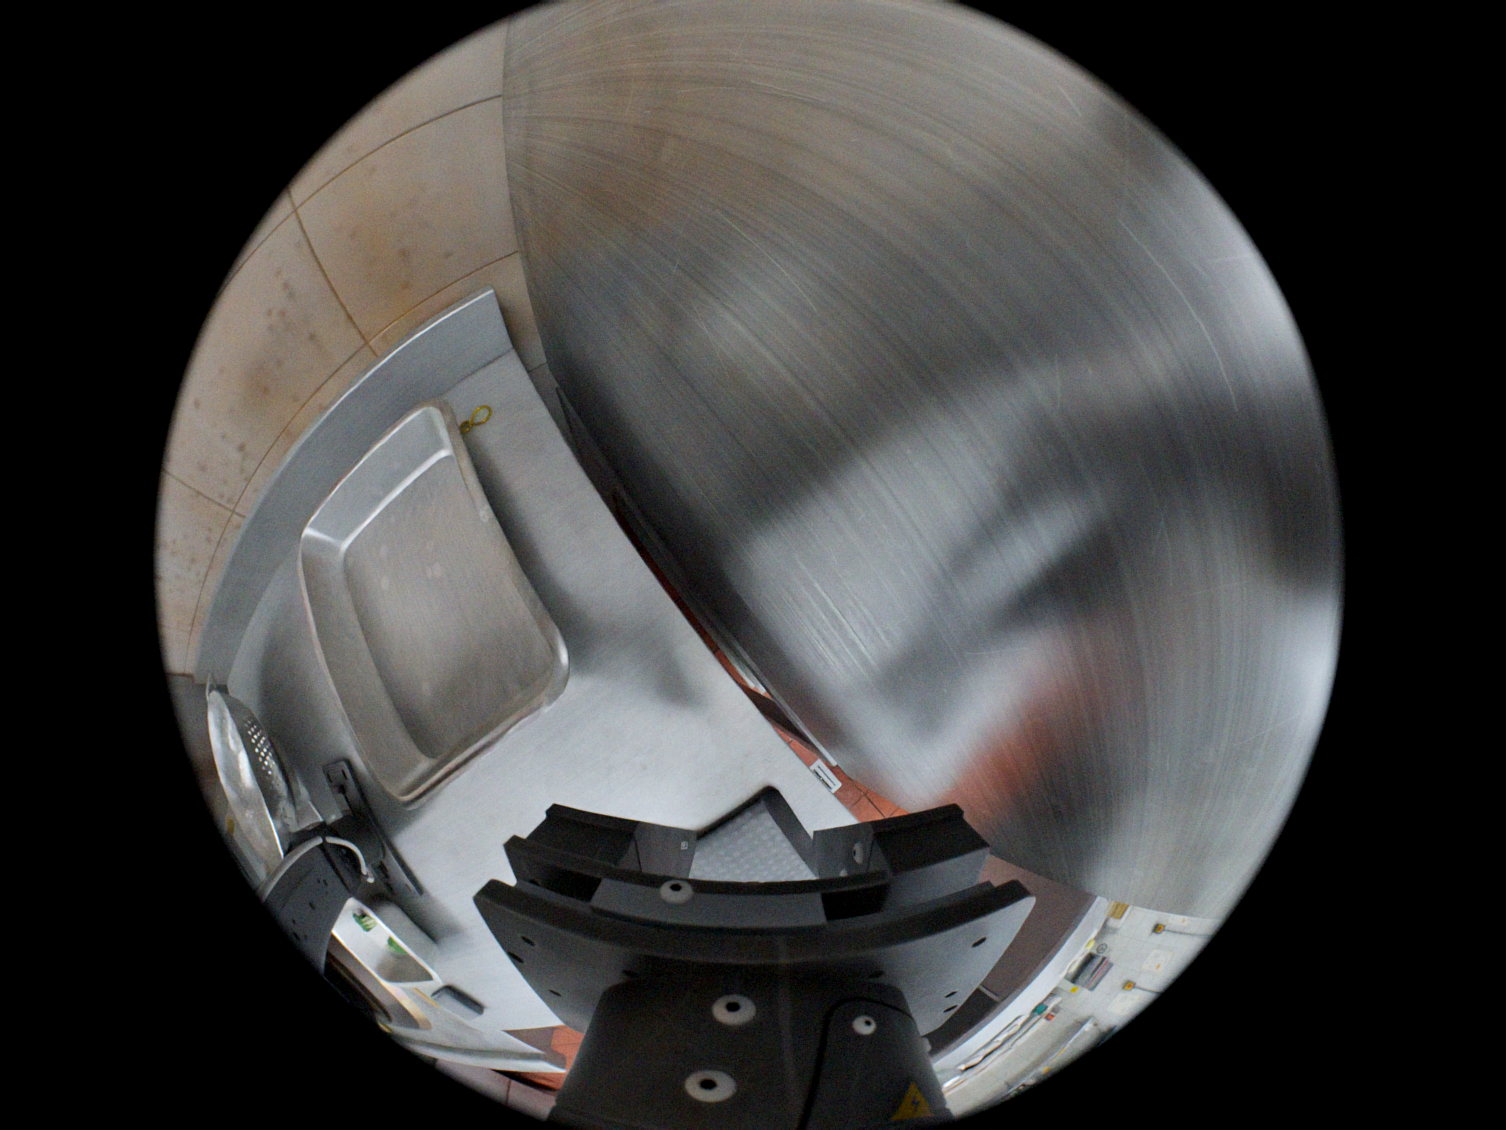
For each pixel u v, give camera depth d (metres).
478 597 0.258
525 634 0.265
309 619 0.137
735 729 0.296
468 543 0.264
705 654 0.305
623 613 0.294
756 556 0.197
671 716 0.285
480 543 0.268
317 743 0.139
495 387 0.300
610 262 0.117
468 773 0.216
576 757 0.254
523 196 0.127
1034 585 0.064
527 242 0.180
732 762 0.288
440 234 0.128
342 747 0.159
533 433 0.304
